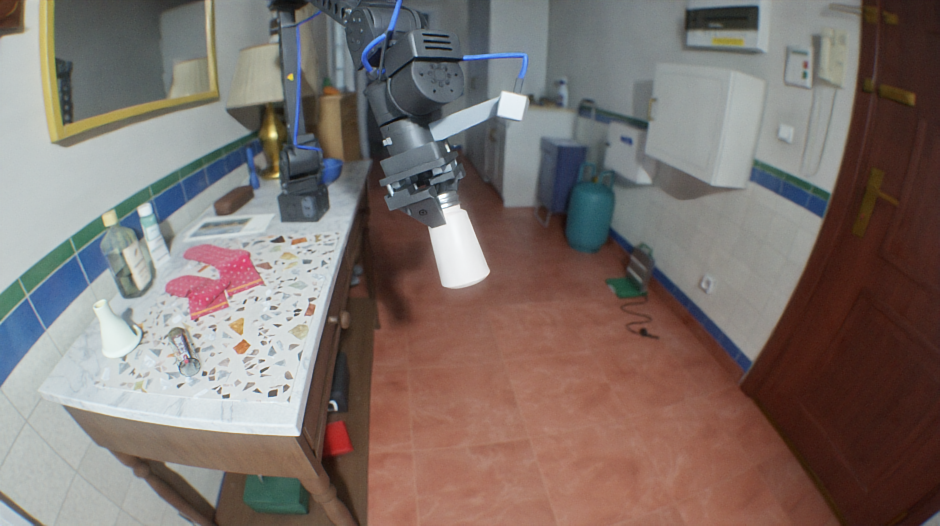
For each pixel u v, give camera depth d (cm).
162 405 31.8
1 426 18.5
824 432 77.7
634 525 81.7
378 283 201.5
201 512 57.3
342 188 101.5
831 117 74.2
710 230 148.5
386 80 32.6
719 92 105.9
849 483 59.3
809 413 86.8
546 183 267.9
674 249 177.2
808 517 64.5
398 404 127.9
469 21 393.2
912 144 45.4
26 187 28.5
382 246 241.8
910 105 42.1
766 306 115.1
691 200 160.4
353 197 94.3
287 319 48.0
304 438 40.1
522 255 233.9
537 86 332.3
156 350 39.3
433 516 88.9
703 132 119.4
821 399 82.3
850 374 71.5
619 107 215.3
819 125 81.0
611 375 140.4
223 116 98.4
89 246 44.6
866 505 48.3
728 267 137.7
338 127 179.1
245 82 90.3
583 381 138.3
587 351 154.2
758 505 76.4
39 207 31.8
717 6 106.5
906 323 51.4
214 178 95.8
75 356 34.8
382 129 36.2
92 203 45.3
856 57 56.9
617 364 146.0
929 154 39.9
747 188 122.5
